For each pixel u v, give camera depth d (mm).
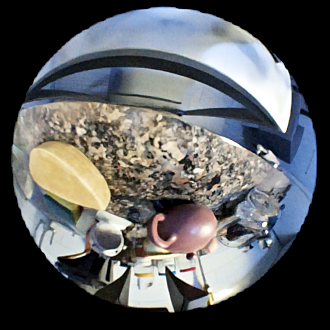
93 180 73
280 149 559
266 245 209
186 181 106
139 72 423
